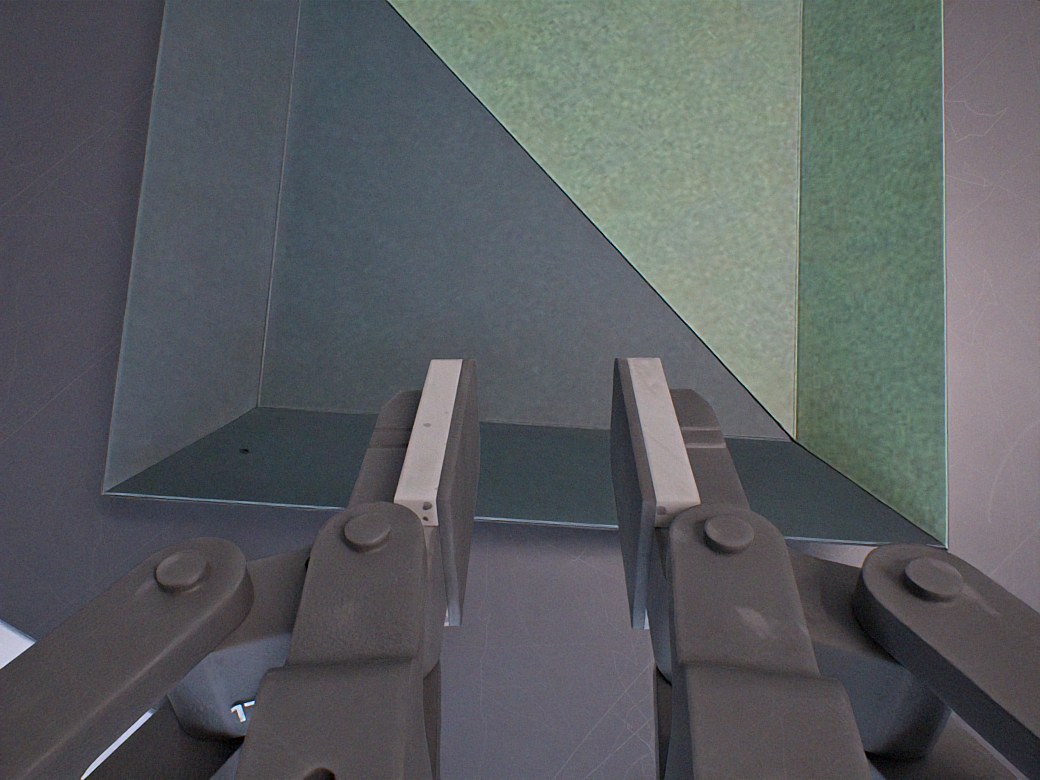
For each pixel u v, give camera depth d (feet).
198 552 0.248
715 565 0.240
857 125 0.808
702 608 0.225
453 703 0.791
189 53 0.774
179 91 0.765
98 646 0.221
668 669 0.272
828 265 0.814
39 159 0.866
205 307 0.781
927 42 0.760
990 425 0.826
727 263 0.843
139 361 0.726
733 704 0.179
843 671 0.234
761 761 0.166
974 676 0.201
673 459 0.295
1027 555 0.808
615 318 0.835
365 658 0.213
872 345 0.765
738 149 0.859
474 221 0.849
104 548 0.812
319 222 0.850
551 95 0.868
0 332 0.841
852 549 0.810
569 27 0.878
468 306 0.837
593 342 0.832
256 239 0.830
